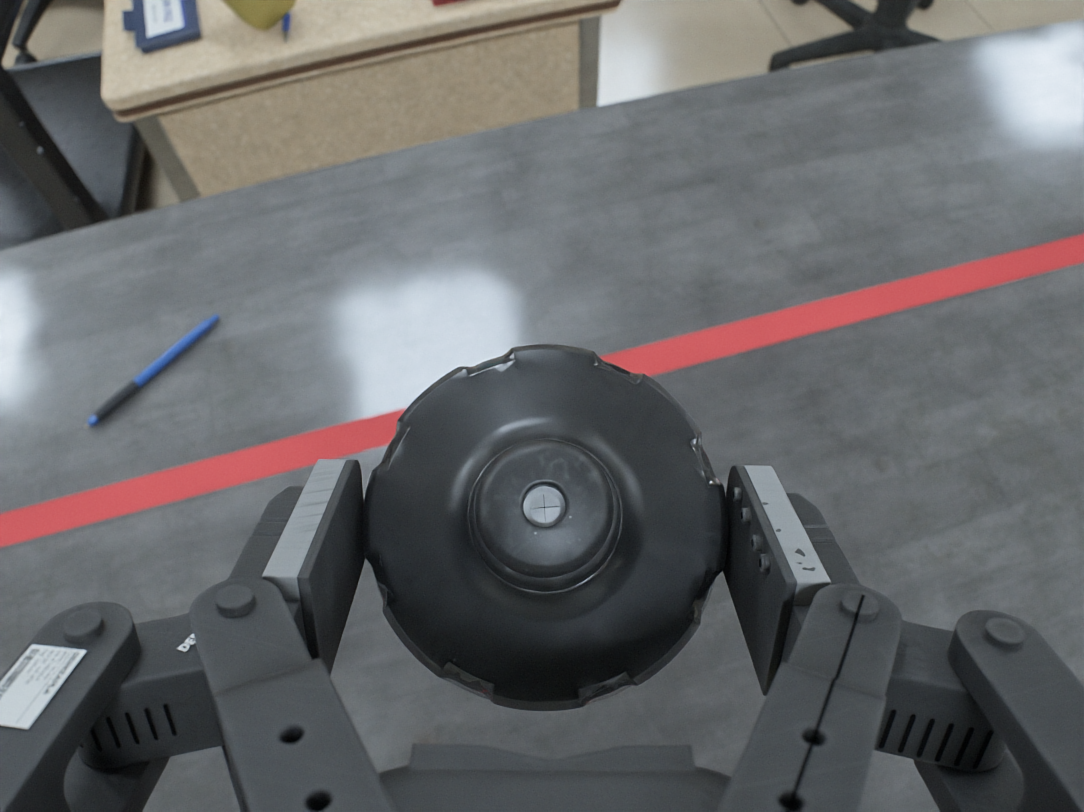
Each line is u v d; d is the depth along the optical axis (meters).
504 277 0.713
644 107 0.810
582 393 0.148
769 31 2.128
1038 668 0.097
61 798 0.084
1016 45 0.857
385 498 0.144
